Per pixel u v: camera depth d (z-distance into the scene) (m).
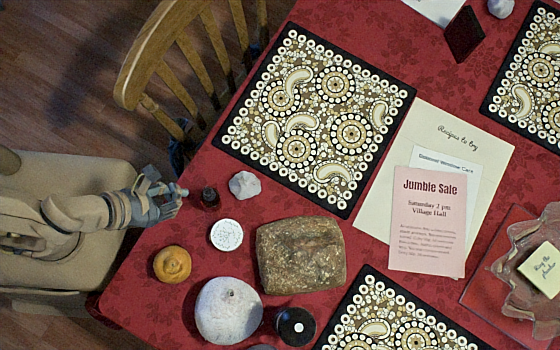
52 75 1.859
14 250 0.898
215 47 1.208
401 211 1.036
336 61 1.105
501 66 1.122
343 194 1.041
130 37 1.907
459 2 1.152
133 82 1.012
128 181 1.127
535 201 1.061
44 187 1.082
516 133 1.093
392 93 1.095
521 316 1.003
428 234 1.028
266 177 1.044
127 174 1.121
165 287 0.986
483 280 1.015
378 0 1.148
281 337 0.760
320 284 0.942
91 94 1.850
